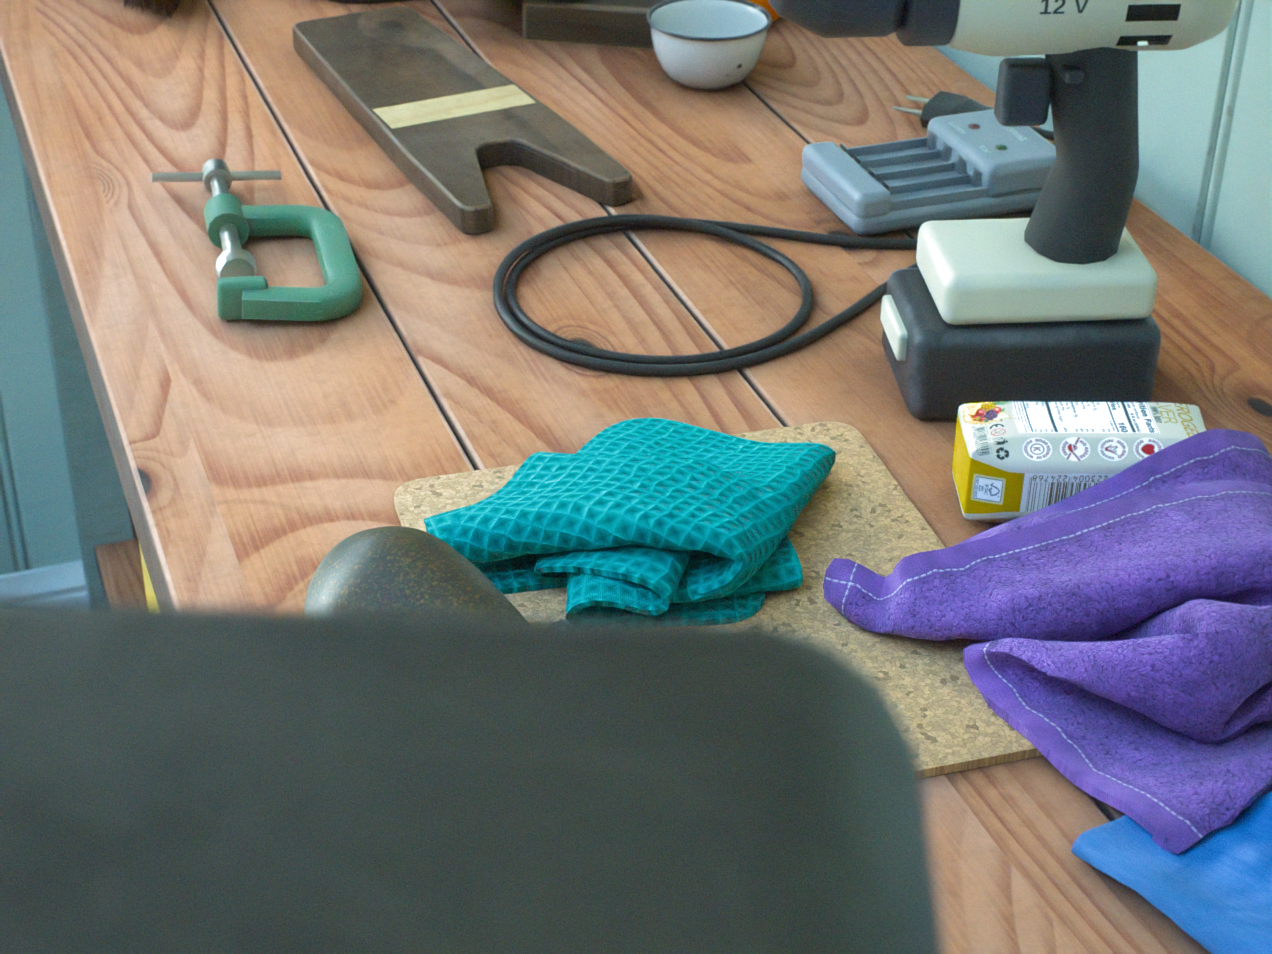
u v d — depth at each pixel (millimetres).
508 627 154
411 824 135
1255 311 1027
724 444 891
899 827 142
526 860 132
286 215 1072
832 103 1246
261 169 1154
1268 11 1041
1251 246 1088
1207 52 1095
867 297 1023
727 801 137
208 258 1060
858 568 791
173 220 1098
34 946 125
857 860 135
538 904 129
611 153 1179
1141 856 682
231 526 854
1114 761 728
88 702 145
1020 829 705
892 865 138
